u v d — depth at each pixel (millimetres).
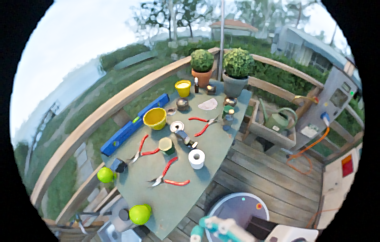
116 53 7454
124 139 398
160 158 338
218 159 316
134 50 8166
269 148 857
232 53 365
